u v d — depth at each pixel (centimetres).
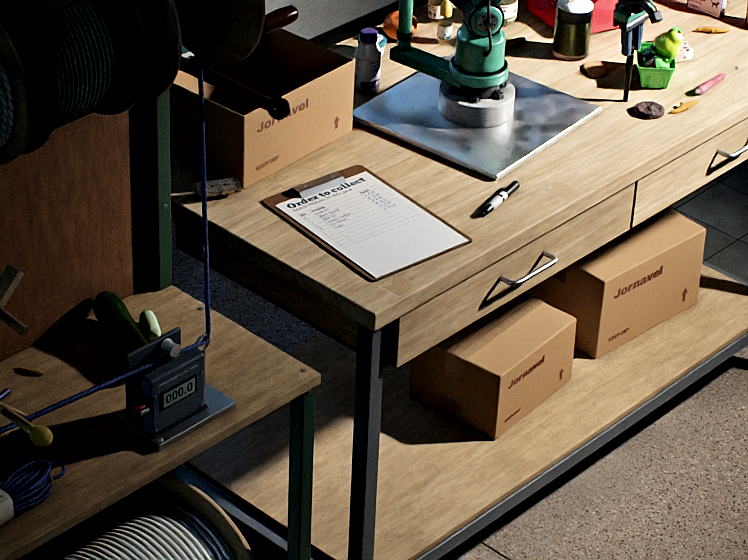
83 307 345.7
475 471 420.6
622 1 397.3
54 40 279.5
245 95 311.4
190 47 317.0
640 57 422.3
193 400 323.5
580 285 449.2
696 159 413.3
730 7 450.0
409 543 401.6
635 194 401.3
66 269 338.9
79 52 282.1
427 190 381.6
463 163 388.4
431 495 413.8
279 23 323.6
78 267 340.9
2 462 315.1
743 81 421.9
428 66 400.8
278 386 333.8
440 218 373.3
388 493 413.8
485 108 396.6
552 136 397.3
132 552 351.7
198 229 373.2
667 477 453.5
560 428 433.5
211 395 329.2
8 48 273.3
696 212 544.5
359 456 372.7
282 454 422.8
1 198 321.5
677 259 459.9
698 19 444.4
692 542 435.8
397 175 385.6
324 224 369.9
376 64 407.7
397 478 417.8
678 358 455.8
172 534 355.8
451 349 427.5
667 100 413.8
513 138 396.1
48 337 342.4
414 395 438.7
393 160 390.1
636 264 449.4
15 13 276.7
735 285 480.6
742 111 414.0
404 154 392.1
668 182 408.6
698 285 470.8
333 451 424.2
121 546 352.5
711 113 410.1
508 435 430.8
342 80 389.8
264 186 380.6
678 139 401.0
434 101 406.9
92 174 334.3
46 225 331.3
